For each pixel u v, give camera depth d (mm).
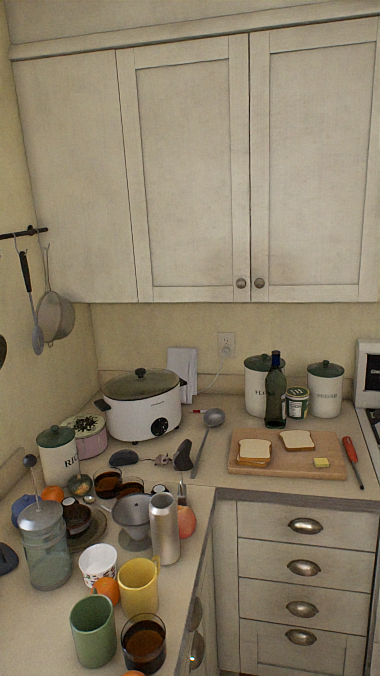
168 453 1474
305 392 1627
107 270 1476
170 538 1001
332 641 1428
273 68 1195
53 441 1285
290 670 1508
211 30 1179
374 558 1291
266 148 1255
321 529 1293
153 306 1839
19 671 814
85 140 1351
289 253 1345
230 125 1255
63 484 1320
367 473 1319
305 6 1133
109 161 1358
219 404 1795
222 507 1343
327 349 1749
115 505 1112
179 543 1037
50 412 1584
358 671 1447
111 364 1971
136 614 881
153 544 1020
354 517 1259
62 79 1307
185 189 1345
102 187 1388
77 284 1515
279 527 1323
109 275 1481
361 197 1254
